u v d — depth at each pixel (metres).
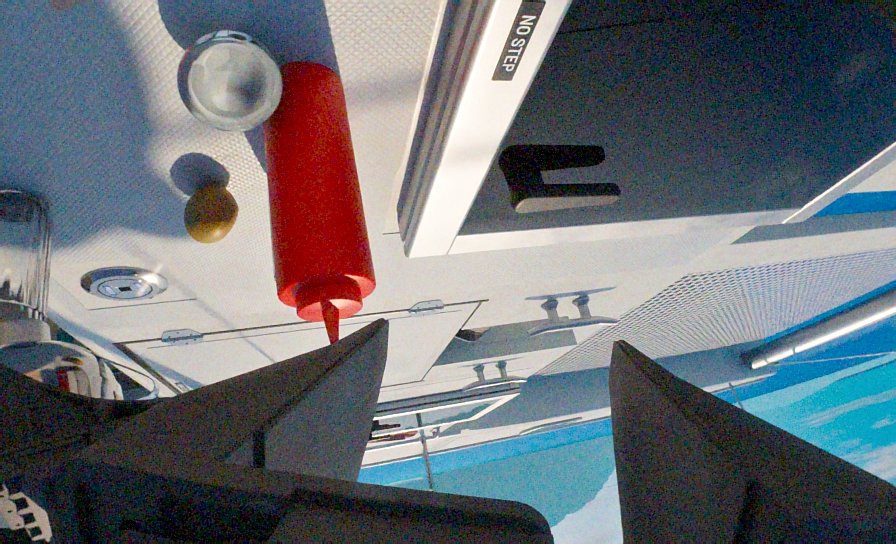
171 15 0.279
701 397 0.094
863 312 3.495
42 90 0.303
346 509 0.057
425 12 0.316
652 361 0.115
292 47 0.321
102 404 0.282
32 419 0.270
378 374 0.131
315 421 0.091
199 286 0.608
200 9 0.281
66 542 0.061
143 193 0.424
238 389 0.085
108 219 0.446
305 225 0.283
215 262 0.562
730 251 1.722
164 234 0.489
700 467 0.079
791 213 0.656
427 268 0.694
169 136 0.369
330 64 0.340
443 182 0.424
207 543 0.061
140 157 0.383
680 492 0.085
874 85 0.545
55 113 0.323
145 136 0.364
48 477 0.231
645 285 0.985
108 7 0.264
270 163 0.311
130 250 0.502
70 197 0.406
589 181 0.606
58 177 0.380
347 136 0.328
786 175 0.682
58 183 0.387
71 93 0.311
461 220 0.493
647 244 0.775
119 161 0.381
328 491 0.058
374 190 0.492
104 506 0.059
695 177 0.645
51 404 0.281
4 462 0.227
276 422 0.075
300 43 0.319
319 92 0.325
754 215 0.635
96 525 0.062
